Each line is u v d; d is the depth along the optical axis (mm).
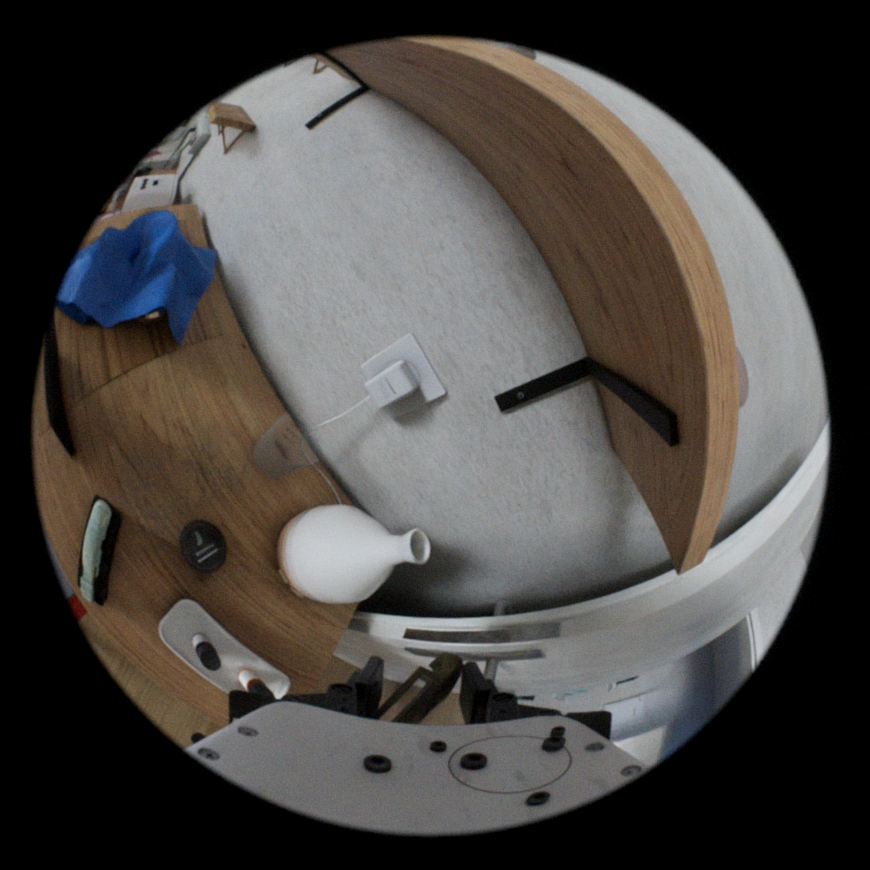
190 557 141
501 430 304
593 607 195
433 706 72
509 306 234
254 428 297
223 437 250
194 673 79
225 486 233
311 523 245
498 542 399
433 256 226
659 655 236
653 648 205
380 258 239
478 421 306
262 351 342
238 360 295
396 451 361
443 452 341
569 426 276
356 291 265
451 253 221
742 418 165
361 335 291
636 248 58
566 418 273
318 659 224
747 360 128
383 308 269
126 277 89
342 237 232
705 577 119
